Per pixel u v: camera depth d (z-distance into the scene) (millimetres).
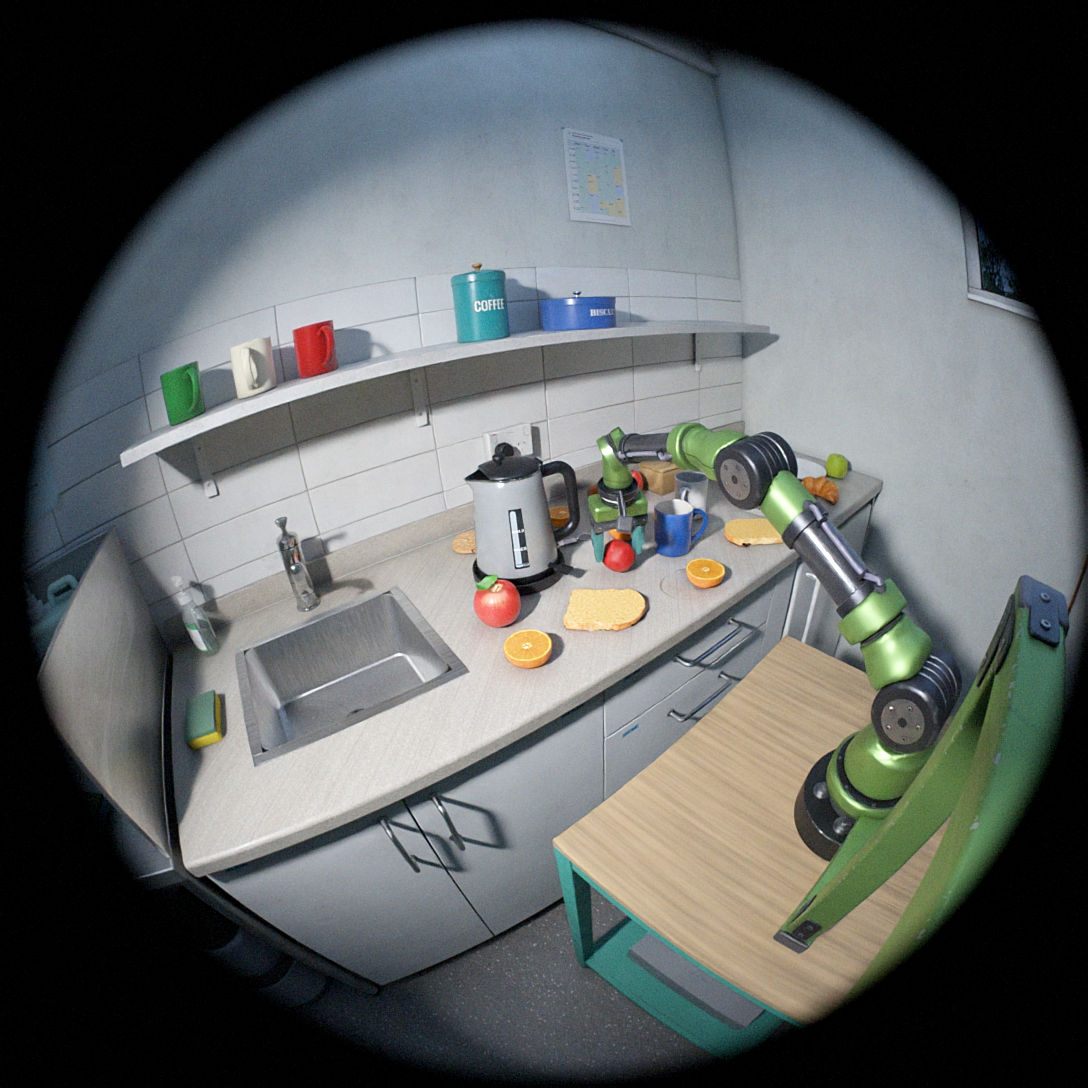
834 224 1049
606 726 797
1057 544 779
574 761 782
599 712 767
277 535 898
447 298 931
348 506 979
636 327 997
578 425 1270
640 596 839
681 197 1164
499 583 814
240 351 616
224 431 754
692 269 1298
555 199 961
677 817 530
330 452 912
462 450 1099
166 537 735
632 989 745
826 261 1145
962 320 852
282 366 783
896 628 374
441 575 983
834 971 286
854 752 420
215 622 842
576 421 1262
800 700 672
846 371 1270
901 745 358
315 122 560
